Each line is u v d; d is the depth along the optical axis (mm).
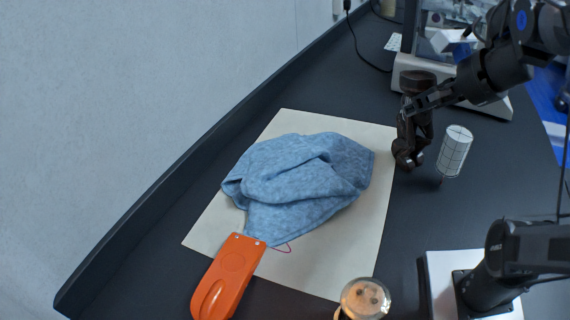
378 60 931
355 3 1318
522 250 185
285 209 463
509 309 272
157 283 368
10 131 206
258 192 455
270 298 354
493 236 244
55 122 266
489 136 587
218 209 479
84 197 327
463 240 392
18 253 222
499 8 277
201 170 548
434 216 436
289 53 808
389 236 417
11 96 199
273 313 336
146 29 360
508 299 265
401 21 1352
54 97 257
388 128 628
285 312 337
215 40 510
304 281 371
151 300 346
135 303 339
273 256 405
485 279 254
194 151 515
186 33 438
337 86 791
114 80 337
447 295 312
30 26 196
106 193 365
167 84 434
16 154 218
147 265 392
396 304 331
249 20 589
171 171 472
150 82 400
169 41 410
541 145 547
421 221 432
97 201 350
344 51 1003
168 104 448
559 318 240
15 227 221
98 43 295
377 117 664
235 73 600
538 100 2319
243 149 600
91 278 330
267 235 429
